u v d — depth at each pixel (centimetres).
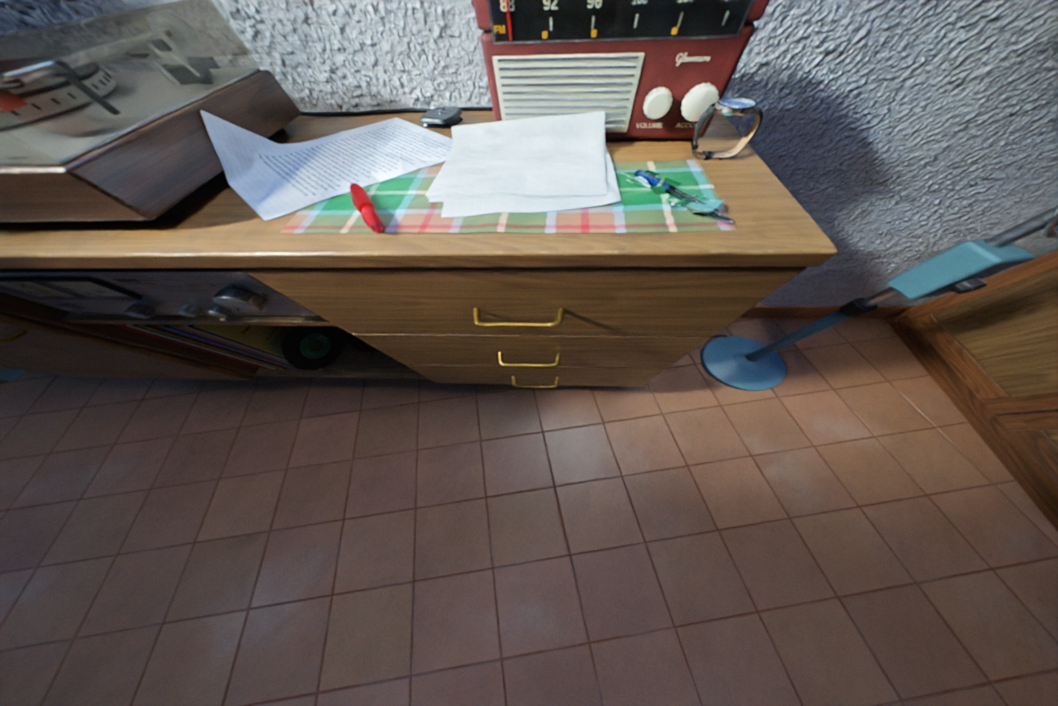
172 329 54.2
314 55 40.1
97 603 68.8
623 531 73.4
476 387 98.0
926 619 62.5
